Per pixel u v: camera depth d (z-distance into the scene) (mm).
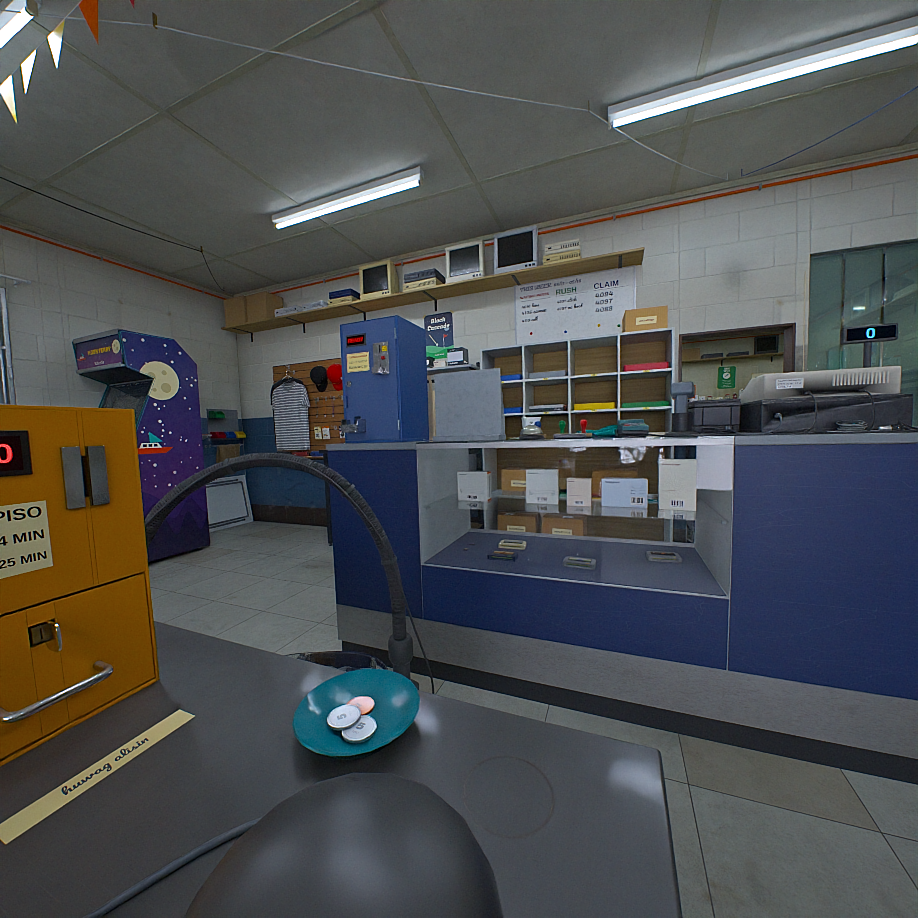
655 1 1458
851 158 2329
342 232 3124
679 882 802
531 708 1345
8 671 265
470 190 2628
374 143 2169
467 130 2095
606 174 2493
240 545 3531
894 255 3770
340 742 276
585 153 2288
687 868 828
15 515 269
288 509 4359
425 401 1760
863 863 816
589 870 191
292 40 1567
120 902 179
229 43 1572
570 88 1845
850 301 4963
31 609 277
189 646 416
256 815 225
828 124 2084
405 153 2256
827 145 2246
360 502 861
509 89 1843
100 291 3253
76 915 176
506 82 1805
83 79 1693
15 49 1538
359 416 1683
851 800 960
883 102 1933
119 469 329
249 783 247
